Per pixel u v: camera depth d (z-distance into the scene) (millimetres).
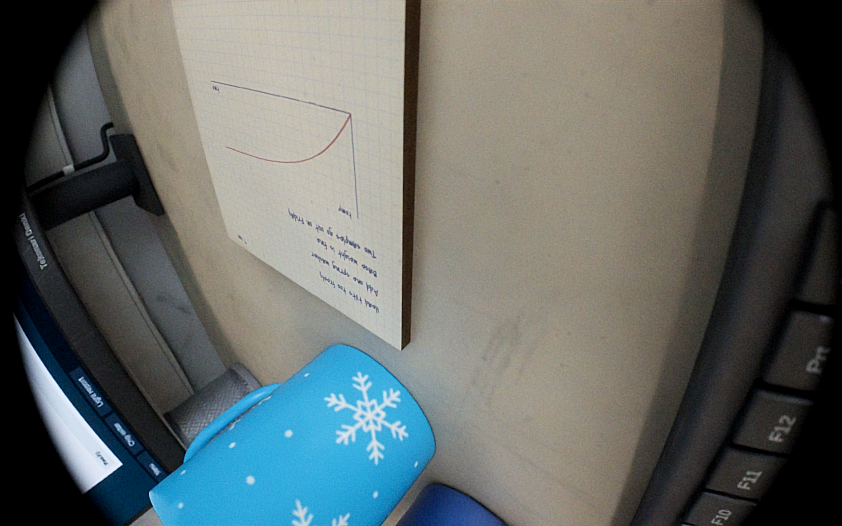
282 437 161
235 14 129
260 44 129
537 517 179
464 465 198
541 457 153
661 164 77
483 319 135
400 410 187
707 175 73
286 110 137
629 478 127
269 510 139
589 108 81
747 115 63
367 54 103
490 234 115
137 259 394
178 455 319
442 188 118
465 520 198
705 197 75
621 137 80
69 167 284
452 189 116
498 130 98
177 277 437
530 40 82
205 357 488
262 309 278
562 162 91
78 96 309
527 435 151
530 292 116
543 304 115
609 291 99
